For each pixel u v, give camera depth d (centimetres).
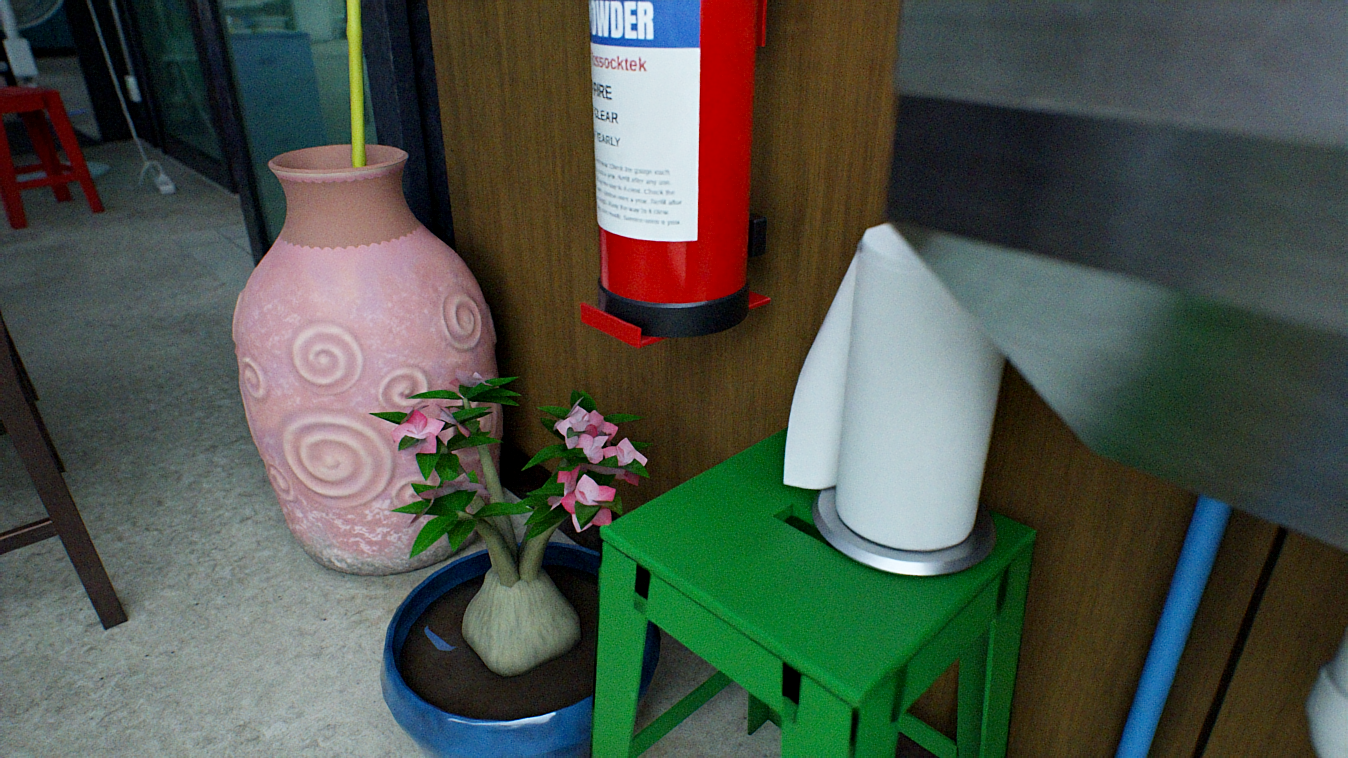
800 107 81.7
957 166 32.2
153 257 279.3
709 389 104.7
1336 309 24.6
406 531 128.8
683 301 78.2
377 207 118.4
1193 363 31.6
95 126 502.8
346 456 119.9
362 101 119.8
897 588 63.6
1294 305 25.3
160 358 207.9
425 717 91.3
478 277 142.3
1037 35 28.4
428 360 119.8
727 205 76.0
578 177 112.5
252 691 112.9
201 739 105.9
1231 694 66.8
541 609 98.8
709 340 102.0
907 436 61.8
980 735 82.9
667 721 90.0
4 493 154.9
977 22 29.8
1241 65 24.4
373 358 115.5
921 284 56.9
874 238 61.3
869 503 65.8
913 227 34.5
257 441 127.3
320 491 122.9
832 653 57.6
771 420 97.8
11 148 440.4
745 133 75.2
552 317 128.0
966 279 36.3
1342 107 23.0
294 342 114.1
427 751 93.7
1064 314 34.0
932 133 32.6
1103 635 73.7
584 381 126.4
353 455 120.1
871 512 65.9
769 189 87.7
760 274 92.3
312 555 133.7
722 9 68.4
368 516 125.5
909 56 32.1
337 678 115.0
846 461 67.2
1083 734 78.3
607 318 80.8
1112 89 27.2
